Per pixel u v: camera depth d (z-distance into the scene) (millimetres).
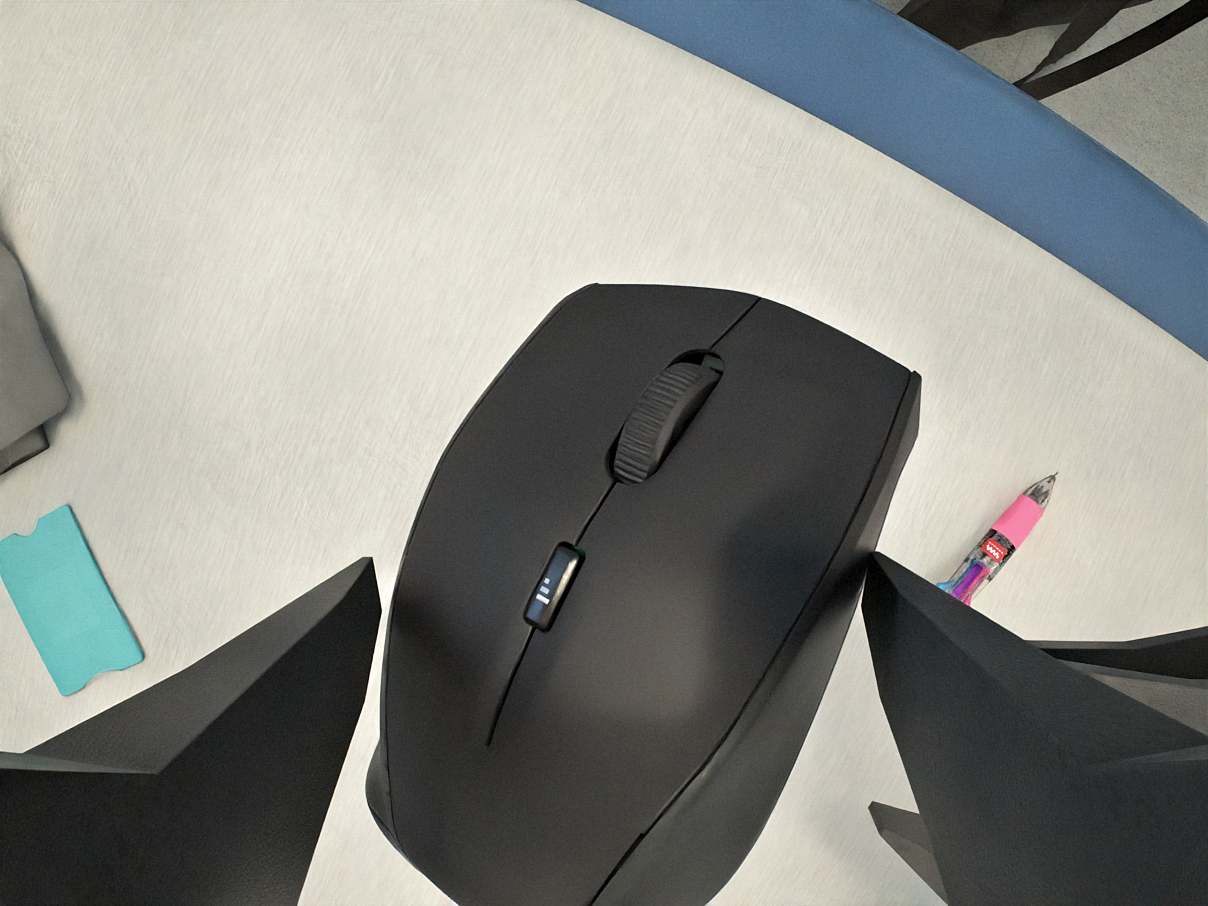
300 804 98
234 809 83
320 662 104
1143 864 58
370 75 383
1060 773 72
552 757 105
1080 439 417
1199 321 422
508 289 395
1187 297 421
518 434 124
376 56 382
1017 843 79
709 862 118
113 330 386
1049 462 417
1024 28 838
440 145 388
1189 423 420
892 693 111
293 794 96
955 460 414
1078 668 118
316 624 102
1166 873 55
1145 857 58
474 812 114
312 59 380
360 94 383
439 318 395
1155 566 426
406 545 129
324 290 391
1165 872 56
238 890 83
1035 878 75
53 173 377
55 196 378
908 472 413
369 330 393
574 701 105
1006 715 82
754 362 119
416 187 389
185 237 385
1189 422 420
